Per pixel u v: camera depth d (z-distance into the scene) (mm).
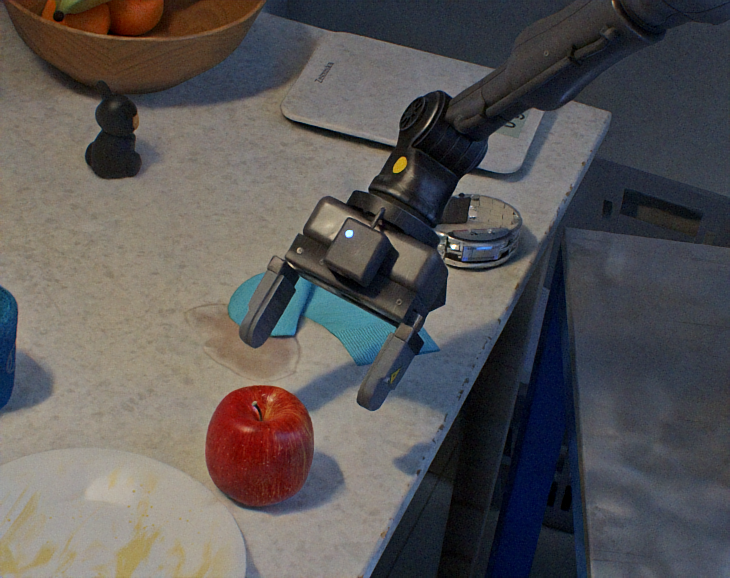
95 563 1248
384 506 1338
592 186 2721
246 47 1830
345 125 1702
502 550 1915
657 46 2642
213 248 1560
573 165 1730
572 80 1251
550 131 1773
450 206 1615
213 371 1434
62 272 1509
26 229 1550
